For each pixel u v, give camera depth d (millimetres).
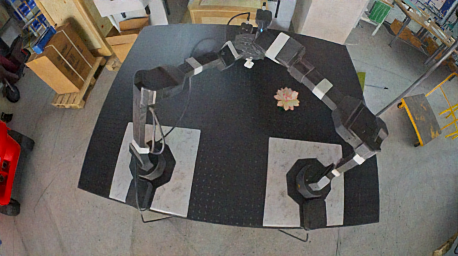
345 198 650
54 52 1299
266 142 765
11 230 1188
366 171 687
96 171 730
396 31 2154
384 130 279
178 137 767
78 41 1635
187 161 726
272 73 910
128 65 978
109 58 2030
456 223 936
